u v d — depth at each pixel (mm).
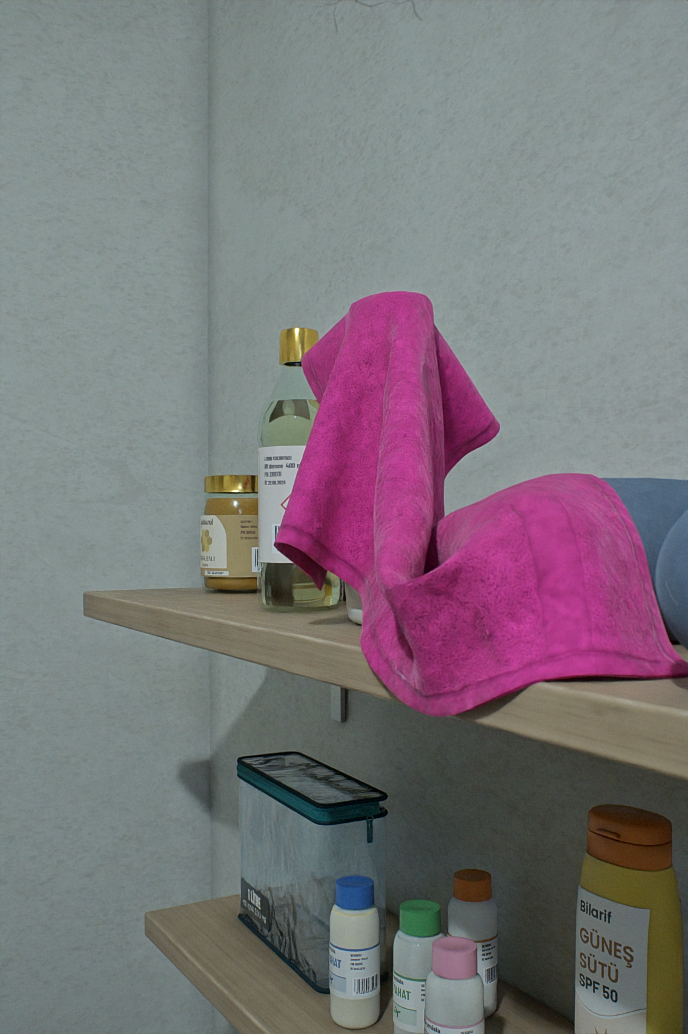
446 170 950
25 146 1324
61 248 1348
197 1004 1436
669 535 380
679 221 710
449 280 947
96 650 1369
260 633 652
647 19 733
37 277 1332
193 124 1441
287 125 1234
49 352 1340
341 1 1120
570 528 449
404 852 1014
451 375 671
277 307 1258
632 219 748
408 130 1005
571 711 404
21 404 1321
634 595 458
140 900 1396
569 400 808
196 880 1437
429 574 449
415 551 492
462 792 931
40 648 1331
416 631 462
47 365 1338
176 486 1426
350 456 628
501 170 880
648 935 619
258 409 1306
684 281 706
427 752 980
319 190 1164
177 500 1427
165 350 1419
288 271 1232
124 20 1391
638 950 620
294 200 1218
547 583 441
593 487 511
